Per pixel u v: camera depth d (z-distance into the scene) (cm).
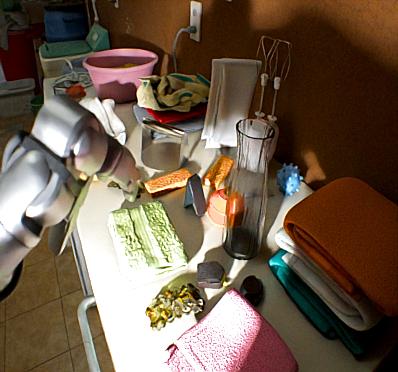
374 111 55.4
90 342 49.2
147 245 51.7
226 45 94.8
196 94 93.2
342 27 57.5
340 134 63.9
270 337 39.3
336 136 64.9
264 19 77.0
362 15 53.1
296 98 73.4
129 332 42.2
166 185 68.0
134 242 51.6
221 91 71.6
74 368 123.0
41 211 23.0
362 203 47.7
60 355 126.7
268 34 77.0
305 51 67.5
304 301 46.1
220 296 48.2
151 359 39.4
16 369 120.0
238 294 43.6
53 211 24.3
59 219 26.1
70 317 141.7
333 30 59.5
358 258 38.5
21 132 23.5
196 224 61.1
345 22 56.6
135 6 163.4
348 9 55.4
